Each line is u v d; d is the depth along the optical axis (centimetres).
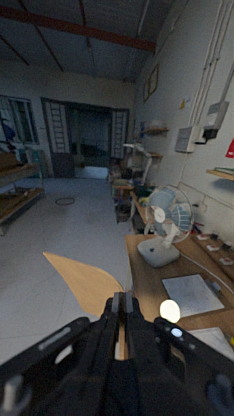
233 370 5.9
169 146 172.2
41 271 141.3
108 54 275.0
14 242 175.4
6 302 112.5
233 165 85.1
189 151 123.2
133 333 7.3
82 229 215.0
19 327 98.7
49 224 218.9
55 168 454.2
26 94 370.3
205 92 106.6
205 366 6.2
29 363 6.0
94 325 9.2
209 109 98.1
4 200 215.3
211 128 96.2
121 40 219.2
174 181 158.3
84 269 20.3
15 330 97.0
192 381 6.6
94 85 380.2
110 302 12.2
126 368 6.0
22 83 358.7
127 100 407.2
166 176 179.5
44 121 385.9
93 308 32.1
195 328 44.0
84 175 552.4
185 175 136.5
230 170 58.9
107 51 266.2
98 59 294.7
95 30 210.2
